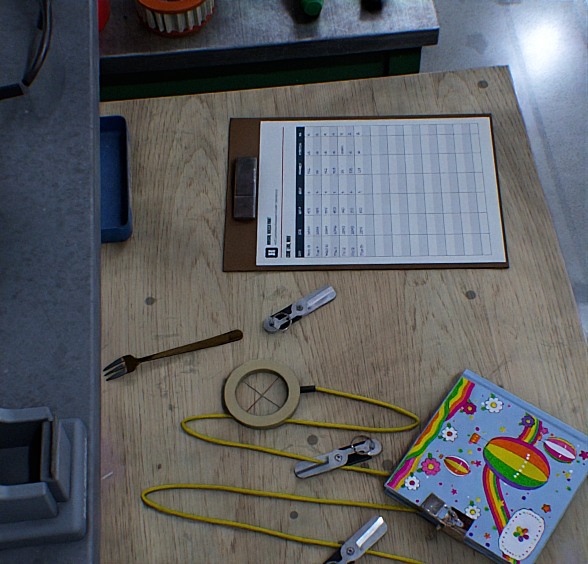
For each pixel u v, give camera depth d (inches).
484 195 50.16
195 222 49.88
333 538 41.50
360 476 42.85
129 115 53.53
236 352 46.07
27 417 22.06
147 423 44.34
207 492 42.64
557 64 103.93
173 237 49.44
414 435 43.77
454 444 42.73
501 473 42.02
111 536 41.77
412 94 53.86
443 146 51.82
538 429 43.01
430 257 48.34
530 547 40.41
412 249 48.60
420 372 45.33
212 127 53.00
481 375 45.19
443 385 44.98
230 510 42.21
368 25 56.52
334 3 57.46
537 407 44.33
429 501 41.20
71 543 22.47
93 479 23.29
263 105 53.71
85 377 24.58
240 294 47.67
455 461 42.33
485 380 44.25
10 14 30.99
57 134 28.56
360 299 47.38
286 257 48.53
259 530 41.60
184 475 43.05
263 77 59.37
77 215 27.10
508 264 48.06
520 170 51.08
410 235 49.02
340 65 59.23
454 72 54.58
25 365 24.79
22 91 27.27
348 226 49.38
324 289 47.45
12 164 28.03
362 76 60.08
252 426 43.90
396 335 46.34
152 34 56.52
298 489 42.61
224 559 41.16
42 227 26.92
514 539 40.59
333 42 56.39
